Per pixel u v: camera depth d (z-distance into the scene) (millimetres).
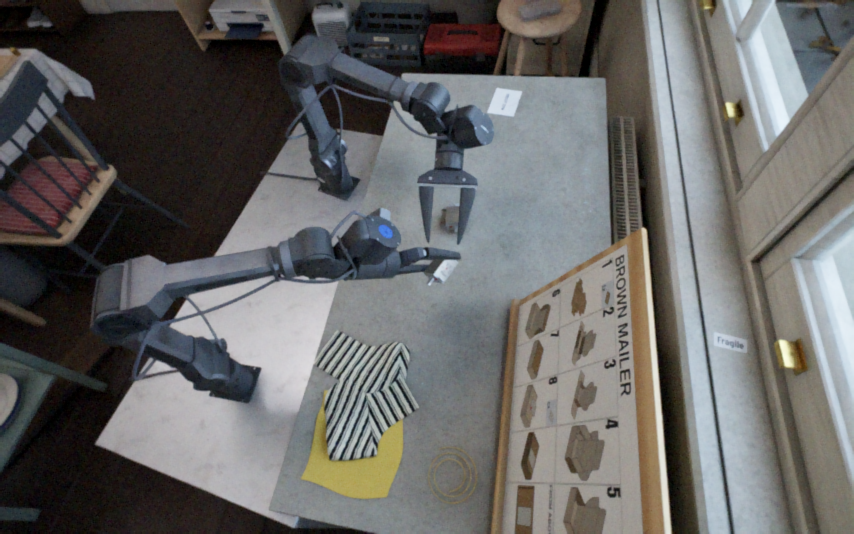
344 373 920
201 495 1542
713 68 1065
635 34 1504
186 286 618
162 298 615
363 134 1336
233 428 929
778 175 736
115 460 1635
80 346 1865
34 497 1599
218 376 840
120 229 2214
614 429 583
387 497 797
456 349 924
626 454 552
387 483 808
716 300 798
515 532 700
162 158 2447
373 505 793
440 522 769
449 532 760
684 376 744
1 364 1619
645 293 613
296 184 1262
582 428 639
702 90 1065
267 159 2354
